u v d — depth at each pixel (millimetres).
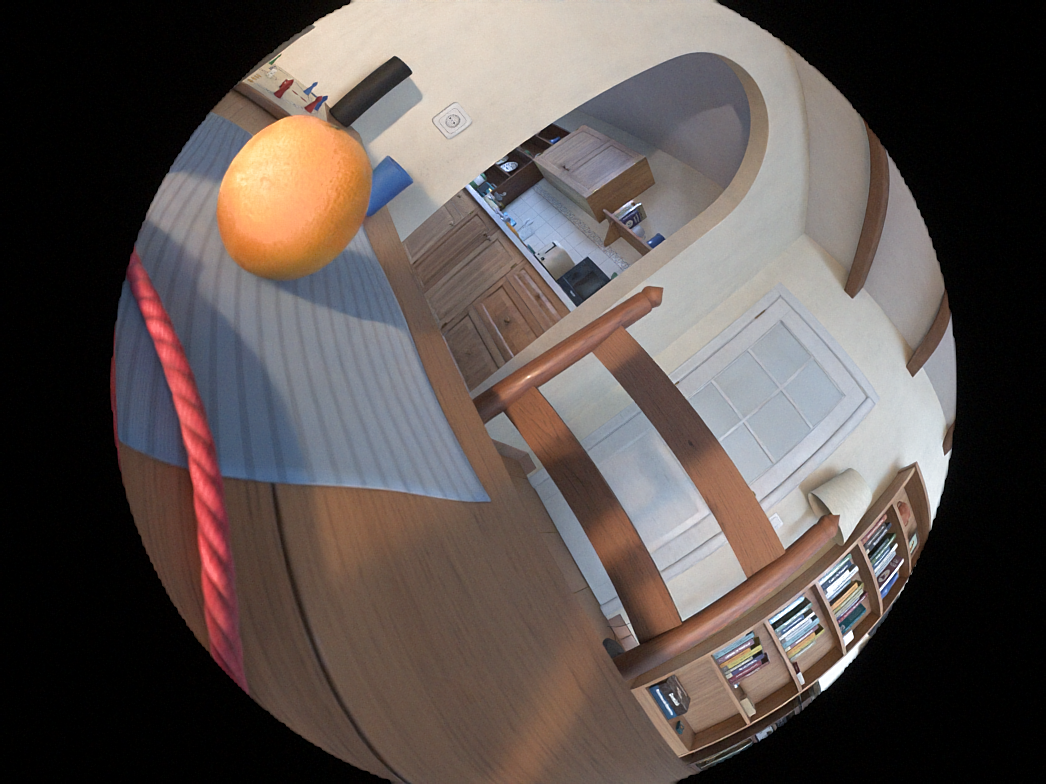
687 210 2605
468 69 719
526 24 651
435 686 88
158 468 55
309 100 418
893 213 1057
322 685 59
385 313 246
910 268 1160
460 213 2823
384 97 688
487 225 2596
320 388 141
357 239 285
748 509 357
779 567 303
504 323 2216
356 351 185
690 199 2623
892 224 1129
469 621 124
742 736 974
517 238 2373
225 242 109
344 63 553
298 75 506
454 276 2571
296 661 59
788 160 1457
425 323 307
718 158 2252
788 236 2045
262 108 246
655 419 441
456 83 740
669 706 1375
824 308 1923
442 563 137
